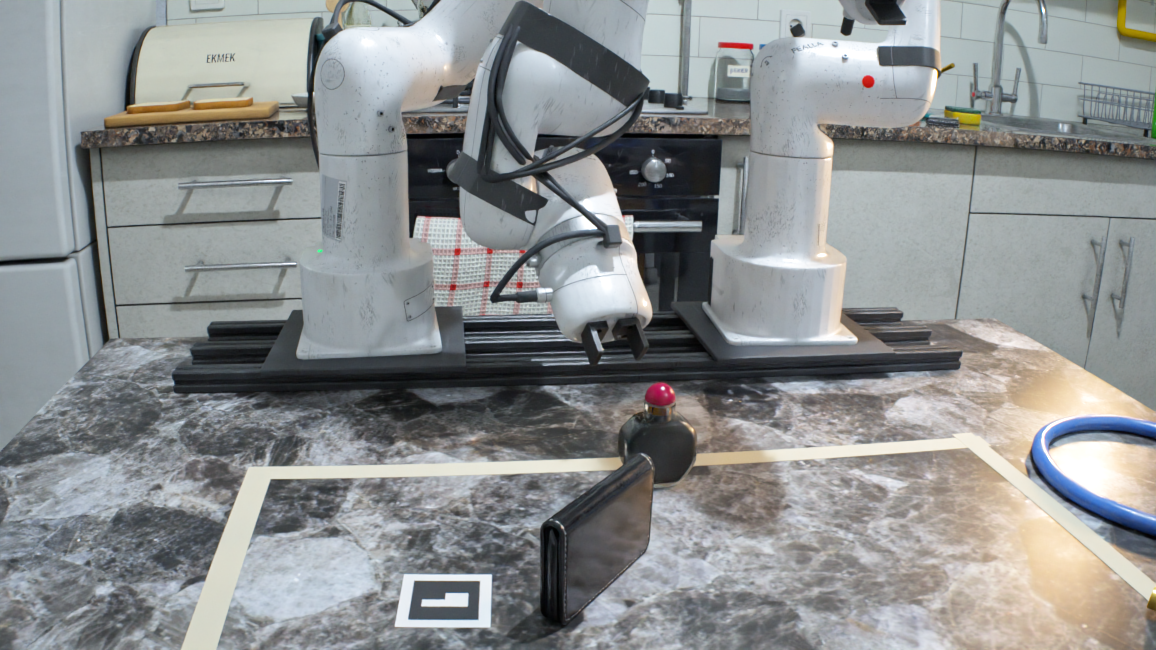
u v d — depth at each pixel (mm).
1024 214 1798
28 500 552
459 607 478
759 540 552
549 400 764
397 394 767
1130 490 604
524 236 674
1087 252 1850
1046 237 1817
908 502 598
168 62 1657
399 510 578
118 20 1587
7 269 1349
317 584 491
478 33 808
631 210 1589
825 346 833
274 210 1515
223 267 1485
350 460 644
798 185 810
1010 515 577
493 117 620
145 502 566
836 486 622
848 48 781
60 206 1340
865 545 545
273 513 565
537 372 795
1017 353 906
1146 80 2387
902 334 907
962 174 1733
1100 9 2288
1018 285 1839
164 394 747
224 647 429
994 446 684
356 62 721
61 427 669
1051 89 2337
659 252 1623
